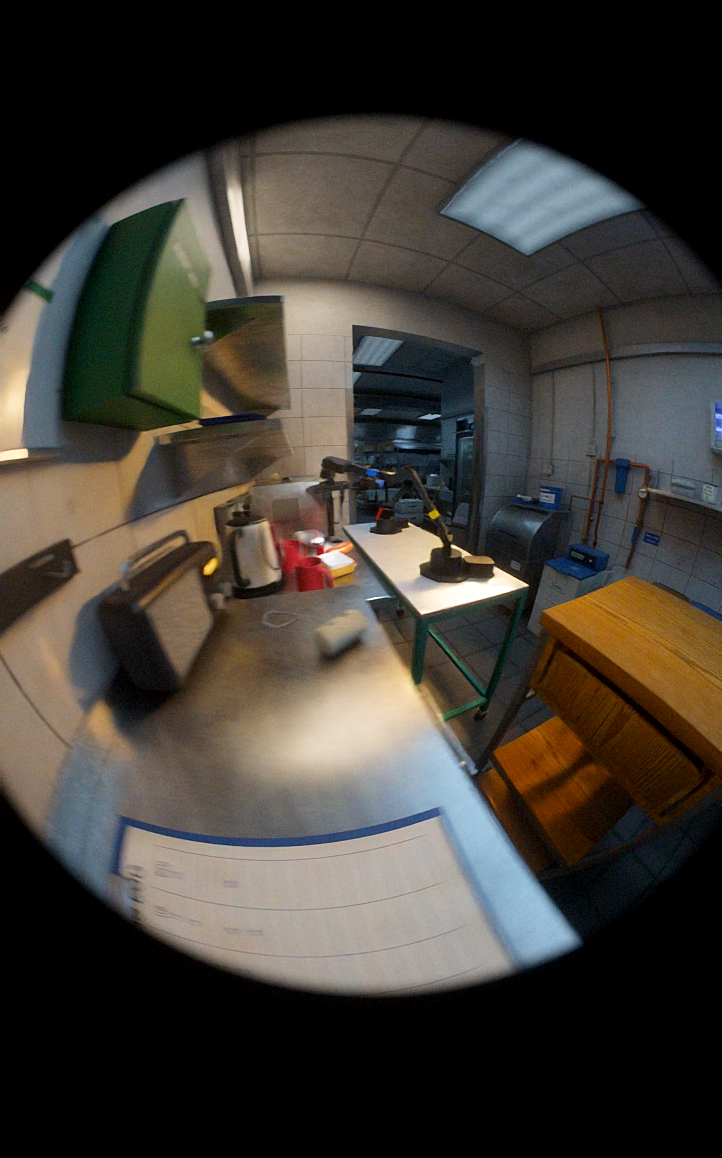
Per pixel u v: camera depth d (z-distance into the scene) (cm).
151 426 30.7
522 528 177.2
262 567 66.1
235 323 38.4
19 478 8.5
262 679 30.3
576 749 50.7
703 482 69.6
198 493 61.7
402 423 978.8
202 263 19.4
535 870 28.2
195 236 13.1
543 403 180.9
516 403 187.4
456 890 7.7
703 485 64.9
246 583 62.0
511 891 6.5
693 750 10.1
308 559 70.8
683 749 16.2
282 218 51.7
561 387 157.7
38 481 11.4
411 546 125.3
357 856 11.2
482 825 13.1
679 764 11.1
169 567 28.8
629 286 51.1
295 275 104.1
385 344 295.1
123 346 13.5
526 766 50.7
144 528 35.0
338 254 88.3
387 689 29.5
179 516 49.6
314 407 146.5
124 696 21.1
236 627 41.1
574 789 39.0
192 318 23.9
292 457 153.8
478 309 143.0
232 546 55.5
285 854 10.7
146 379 17.3
